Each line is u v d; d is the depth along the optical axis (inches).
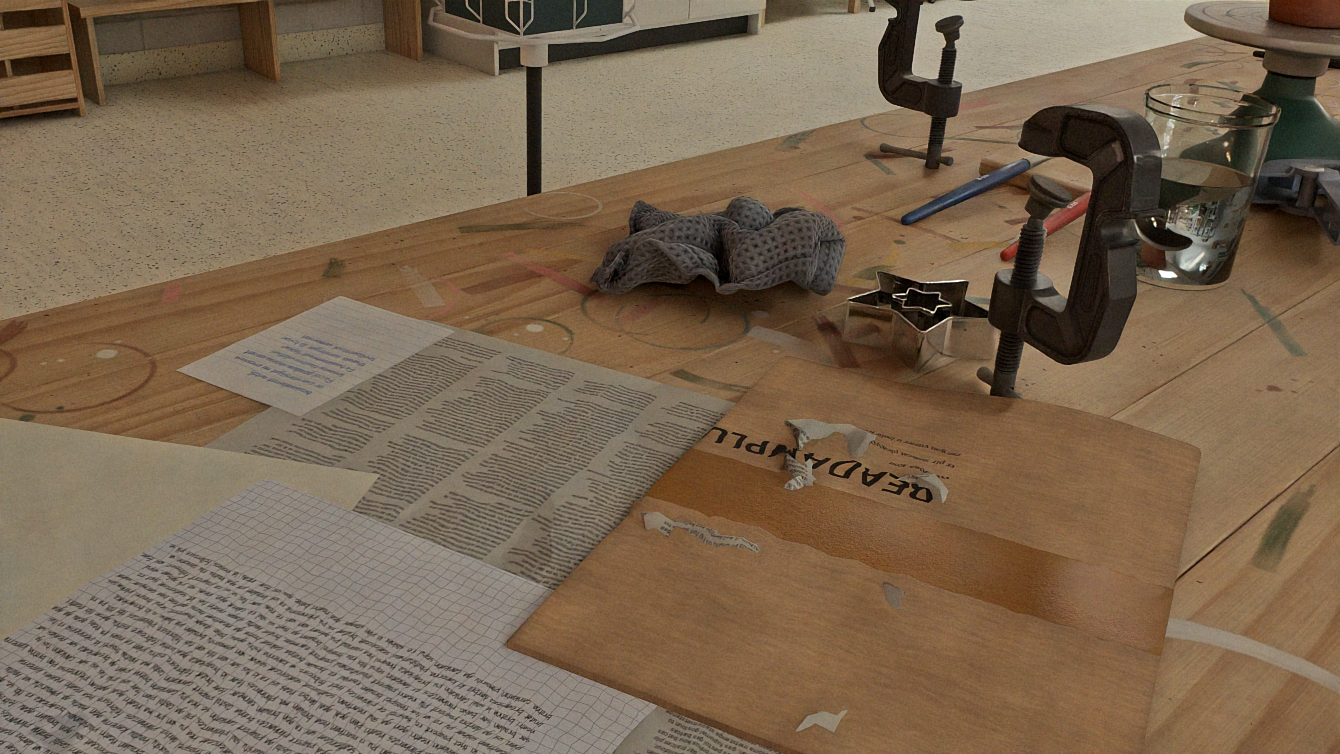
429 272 29.83
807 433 22.98
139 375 24.42
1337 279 32.43
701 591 18.68
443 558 19.37
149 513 20.08
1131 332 28.66
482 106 155.32
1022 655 17.73
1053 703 16.83
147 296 27.79
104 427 22.56
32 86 137.77
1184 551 20.65
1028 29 219.01
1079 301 22.22
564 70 174.59
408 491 21.08
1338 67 56.14
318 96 155.79
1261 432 24.56
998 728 16.36
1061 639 18.11
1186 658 18.14
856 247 32.78
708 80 173.42
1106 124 20.98
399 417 23.35
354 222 116.31
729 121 154.64
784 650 17.56
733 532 20.07
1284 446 24.09
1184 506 21.55
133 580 18.40
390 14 176.92
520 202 34.69
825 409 24.20
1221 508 21.93
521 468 21.92
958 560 19.70
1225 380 26.61
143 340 25.81
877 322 26.93
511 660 17.30
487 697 16.59
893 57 39.09
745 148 40.51
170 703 16.18
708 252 28.10
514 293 28.95
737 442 22.82
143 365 24.81
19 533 19.43
